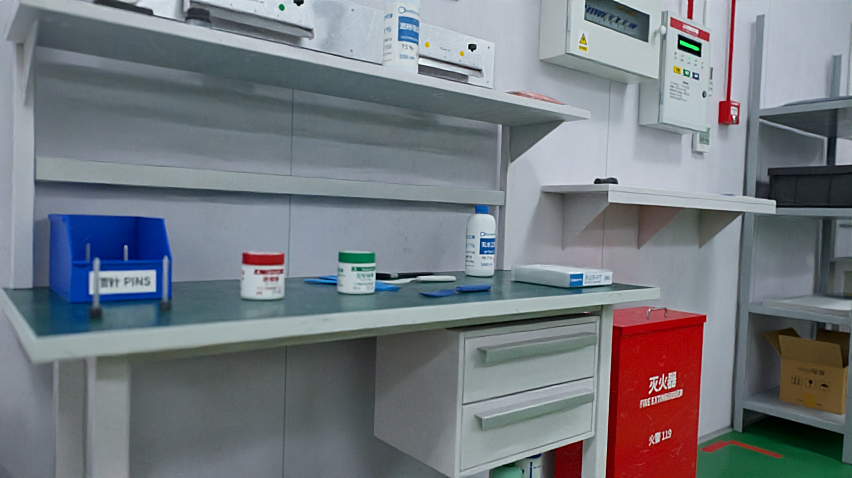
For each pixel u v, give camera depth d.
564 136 1.922
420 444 1.210
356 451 1.501
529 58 1.806
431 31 1.501
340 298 1.034
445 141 1.625
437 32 1.513
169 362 1.216
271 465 1.364
